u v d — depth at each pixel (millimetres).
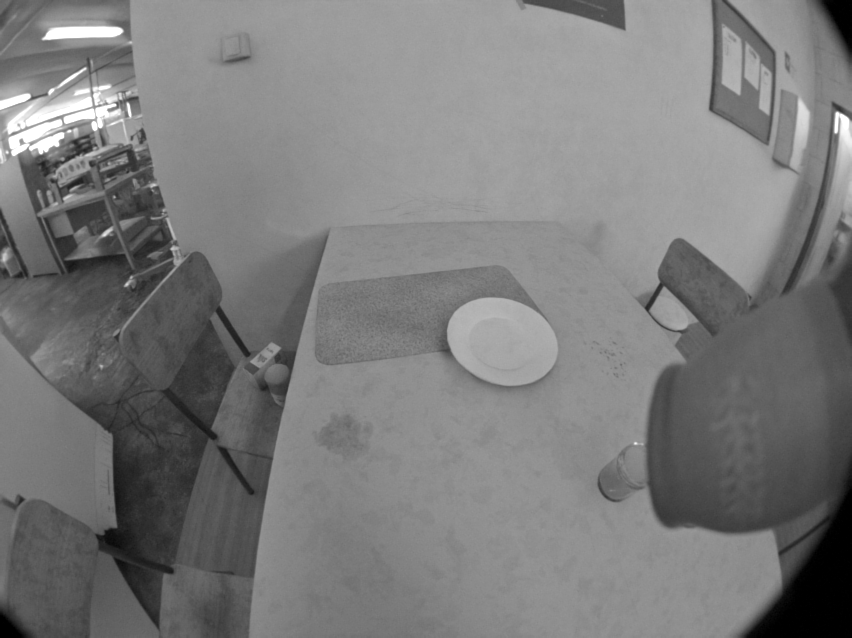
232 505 822
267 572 227
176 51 636
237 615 286
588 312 584
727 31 437
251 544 707
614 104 747
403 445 384
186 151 820
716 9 393
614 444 332
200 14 584
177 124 767
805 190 709
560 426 379
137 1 504
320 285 713
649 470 62
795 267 911
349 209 962
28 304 1789
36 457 404
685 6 463
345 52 699
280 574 227
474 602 194
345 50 695
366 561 249
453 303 634
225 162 853
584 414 387
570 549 224
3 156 3680
